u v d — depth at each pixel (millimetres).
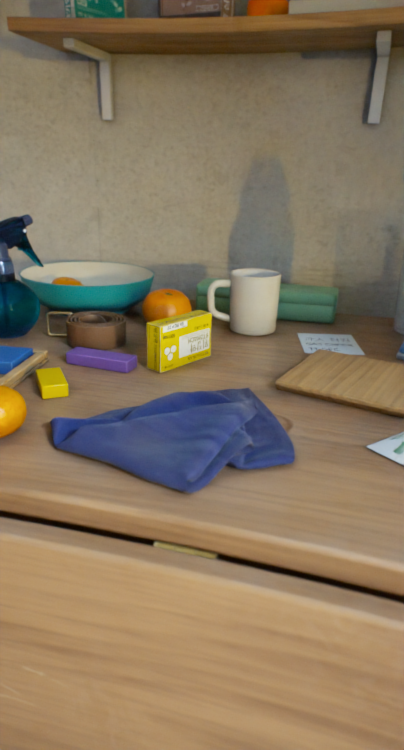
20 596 467
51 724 502
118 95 1065
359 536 424
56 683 486
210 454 491
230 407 566
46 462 510
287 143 1012
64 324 924
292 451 525
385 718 406
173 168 1079
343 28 797
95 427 527
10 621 478
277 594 401
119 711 476
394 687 396
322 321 975
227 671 433
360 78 954
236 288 879
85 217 1158
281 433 570
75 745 502
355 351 836
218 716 449
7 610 475
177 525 436
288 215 1050
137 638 447
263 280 861
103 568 435
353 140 984
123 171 1107
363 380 687
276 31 816
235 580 410
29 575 457
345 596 401
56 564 446
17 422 542
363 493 478
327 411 632
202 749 464
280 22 810
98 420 561
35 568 453
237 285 876
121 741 486
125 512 446
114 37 900
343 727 419
